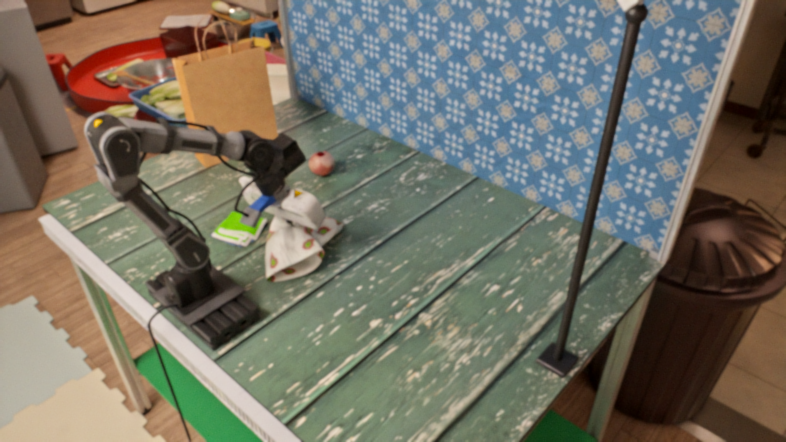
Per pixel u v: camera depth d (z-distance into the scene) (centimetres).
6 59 325.2
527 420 108.2
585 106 138.8
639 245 146.0
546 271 139.8
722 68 113.5
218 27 505.0
